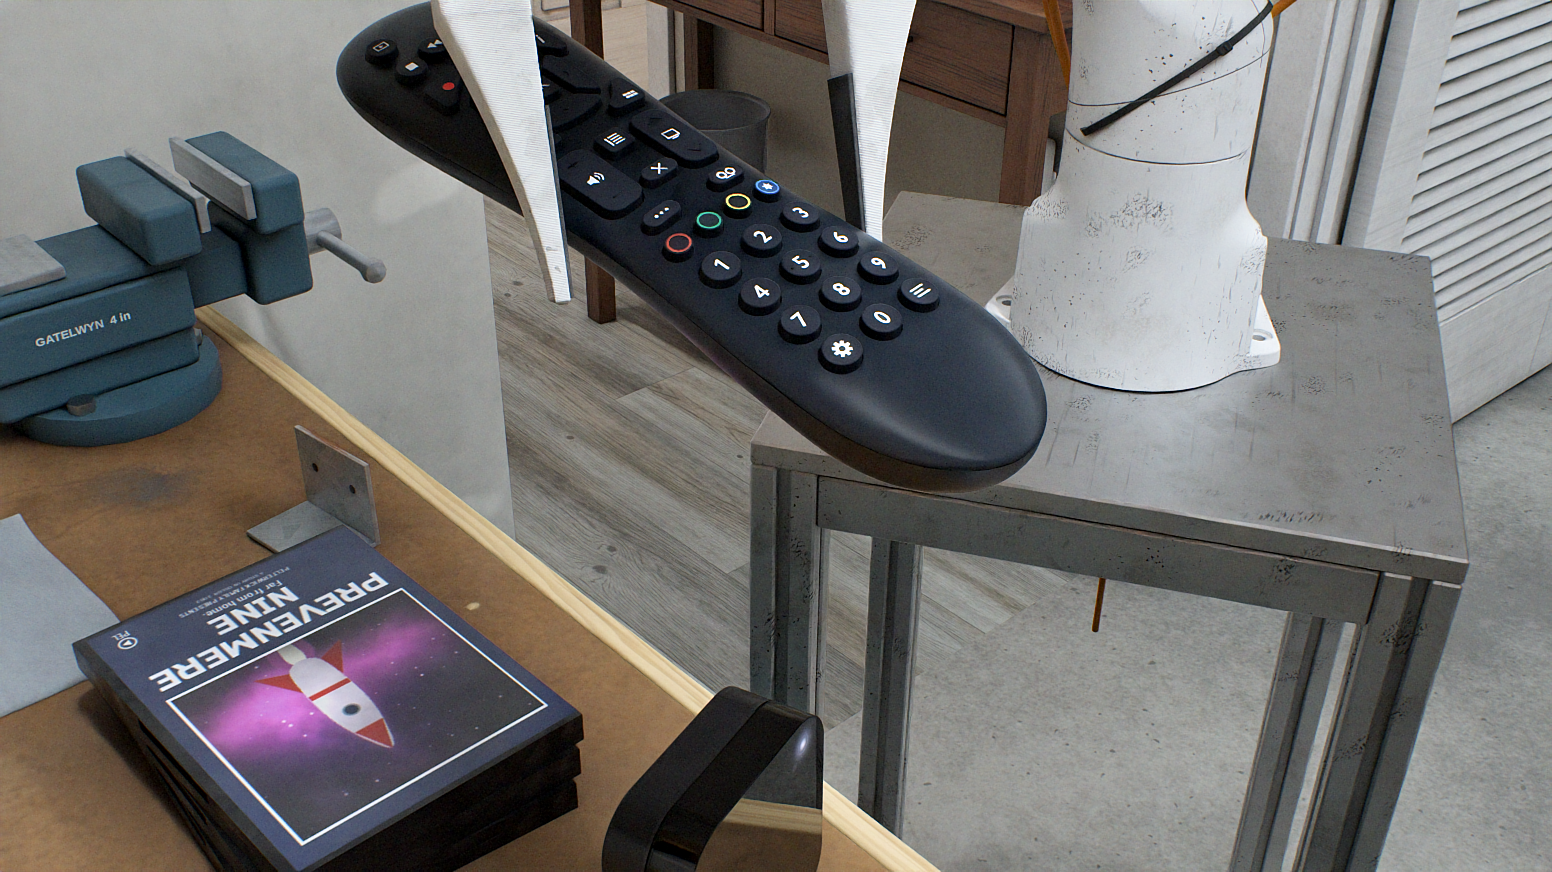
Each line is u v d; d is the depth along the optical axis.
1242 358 0.970
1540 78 2.345
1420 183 2.241
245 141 1.092
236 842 0.606
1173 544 0.853
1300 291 1.070
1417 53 2.061
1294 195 2.090
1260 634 2.204
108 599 0.783
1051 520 0.868
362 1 1.109
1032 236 0.972
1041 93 1.998
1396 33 2.048
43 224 1.021
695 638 2.183
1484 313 2.567
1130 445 0.898
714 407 2.722
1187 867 1.833
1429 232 2.332
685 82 2.929
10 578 0.795
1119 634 2.200
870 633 1.397
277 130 1.105
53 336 0.877
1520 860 1.848
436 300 1.257
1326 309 1.047
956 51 2.063
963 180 2.552
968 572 2.321
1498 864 1.842
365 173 1.167
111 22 0.998
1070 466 0.878
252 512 0.849
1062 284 0.956
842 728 2.030
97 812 0.659
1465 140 2.285
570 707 0.656
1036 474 0.871
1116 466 0.879
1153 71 0.864
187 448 0.904
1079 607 2.252
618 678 0.736
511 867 0.636
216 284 0.949
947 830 1.879
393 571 0.735
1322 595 0.843
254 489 0.868
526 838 0.649
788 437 0.902
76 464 0.888
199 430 0.921
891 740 1.455
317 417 0.935
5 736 0.698
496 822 0.638
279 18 1.073
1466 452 2.621
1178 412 0.930
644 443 2.619
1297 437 0.907
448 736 0.640
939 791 1.935
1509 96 2.332
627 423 2.674
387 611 0.709
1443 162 2.251
